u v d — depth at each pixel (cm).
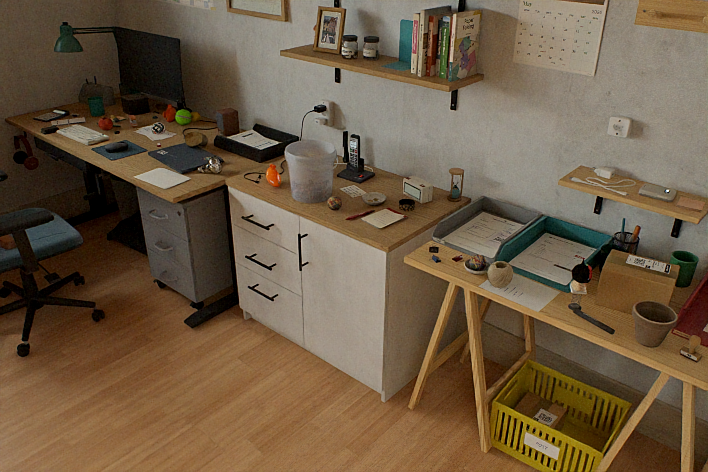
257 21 305.1
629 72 200.2
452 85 220.0
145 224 312.7
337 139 297.5
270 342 290.8
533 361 246.1
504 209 243.5
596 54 204.5
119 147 304.3
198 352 284.0
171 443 236.4
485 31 227.9
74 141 317.9
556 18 208.9
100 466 226.6
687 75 189.5
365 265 231.5
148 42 330.4
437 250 220.3
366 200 252.2
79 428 242.8
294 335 279.1
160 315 308.9
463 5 229.2
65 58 369.8
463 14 215.8
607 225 223.3
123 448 234.1
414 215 241.7
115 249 366.5
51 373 270.7
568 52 210.3
